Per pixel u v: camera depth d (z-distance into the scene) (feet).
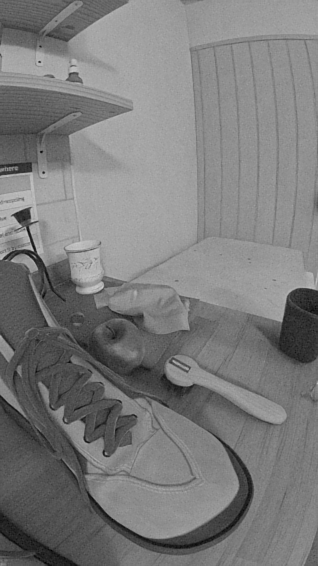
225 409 0.691
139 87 1.925
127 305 1.311
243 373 0.836
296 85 1.968
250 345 0.988
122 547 0.294
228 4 1.589
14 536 0.231
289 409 0.639
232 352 0.958
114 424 0.409
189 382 0.707
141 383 0.832
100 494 0.328
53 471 0.484
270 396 0.710
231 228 3.617
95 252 1.447
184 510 0.278
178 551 0.236
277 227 3.148
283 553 0.215
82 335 1.109
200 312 1.285
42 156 1.362
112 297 1.300
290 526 0.281
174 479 0.332
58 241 1.716
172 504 0.291
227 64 2.327
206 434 0.457
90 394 0.453
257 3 1.355
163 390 0.795
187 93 2.734
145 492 0.317
